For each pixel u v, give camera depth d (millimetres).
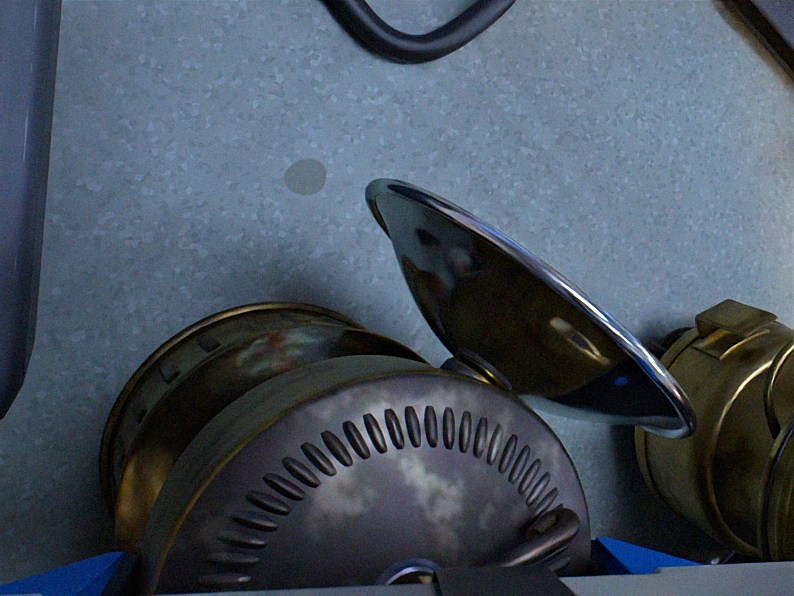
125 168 183
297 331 160
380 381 118
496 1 217
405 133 212
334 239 203
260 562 107
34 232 125
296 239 199
